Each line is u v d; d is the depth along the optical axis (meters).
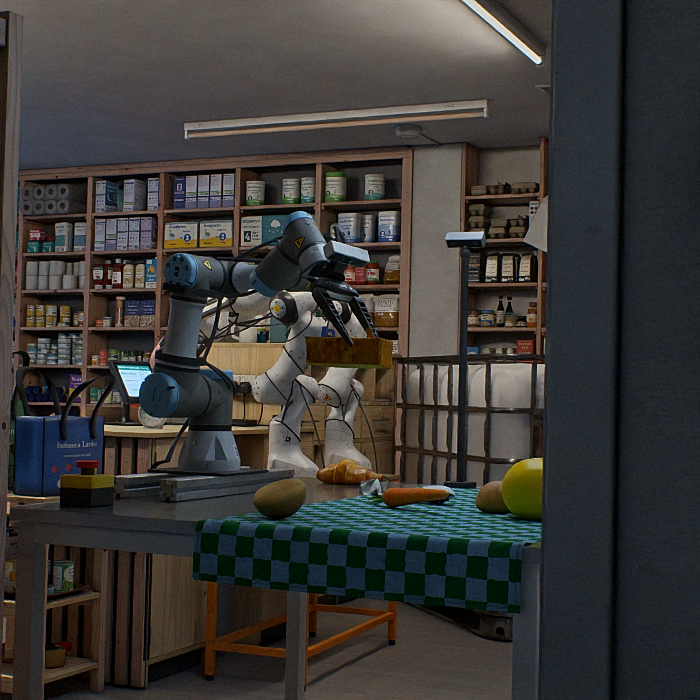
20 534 2.177
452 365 5.972
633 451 1.083
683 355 1.069
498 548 1.799
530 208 7.308
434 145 7.567
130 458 4.251
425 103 6.513
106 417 5.009
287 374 4.436
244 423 5.144
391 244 7.649
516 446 5.255
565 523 1.090
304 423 5.587
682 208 1.074
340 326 2.158
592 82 1.096
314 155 7.876
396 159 7.903
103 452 4.324
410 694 4.248
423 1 4.823
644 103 1.092
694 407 1.063
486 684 4.423
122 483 2.406
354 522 2.053
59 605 3.971
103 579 4.176
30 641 2.159
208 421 2.560
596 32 1.097
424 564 1.839
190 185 8.283
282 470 2.733
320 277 2.233
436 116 6.503
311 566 1.915
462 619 5.694
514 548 1.790
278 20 5.118
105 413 5.003
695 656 1.054
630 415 1.086
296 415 4.492
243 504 2.336
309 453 5.302
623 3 1.097
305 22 5.136
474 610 5.345
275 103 6.598
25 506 2.193
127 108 6.804
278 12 5.010
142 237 8.426
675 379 1.071
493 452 5.312
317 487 2.796
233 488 2.542
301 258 2.282
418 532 1.928
